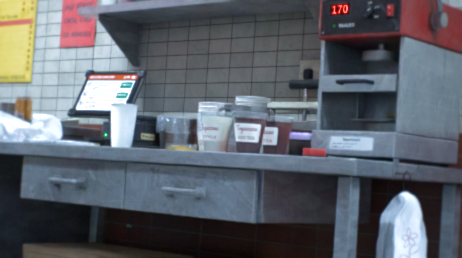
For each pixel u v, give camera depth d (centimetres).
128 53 339.3
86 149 264.1
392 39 234.9
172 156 242.0
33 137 295.0
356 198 210.6
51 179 268.7
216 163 232.0
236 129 235.0
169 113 330.4
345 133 235.2
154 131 310.4
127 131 284.5
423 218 262.3
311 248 286.2
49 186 275.4
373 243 272.1
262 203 225.7
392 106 254.0
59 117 369.7
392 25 229.3
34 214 328.2
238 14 309.2
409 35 230.0
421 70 235.3
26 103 366.3
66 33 370.4
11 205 320.6
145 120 308.1
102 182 260.5
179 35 330.3
